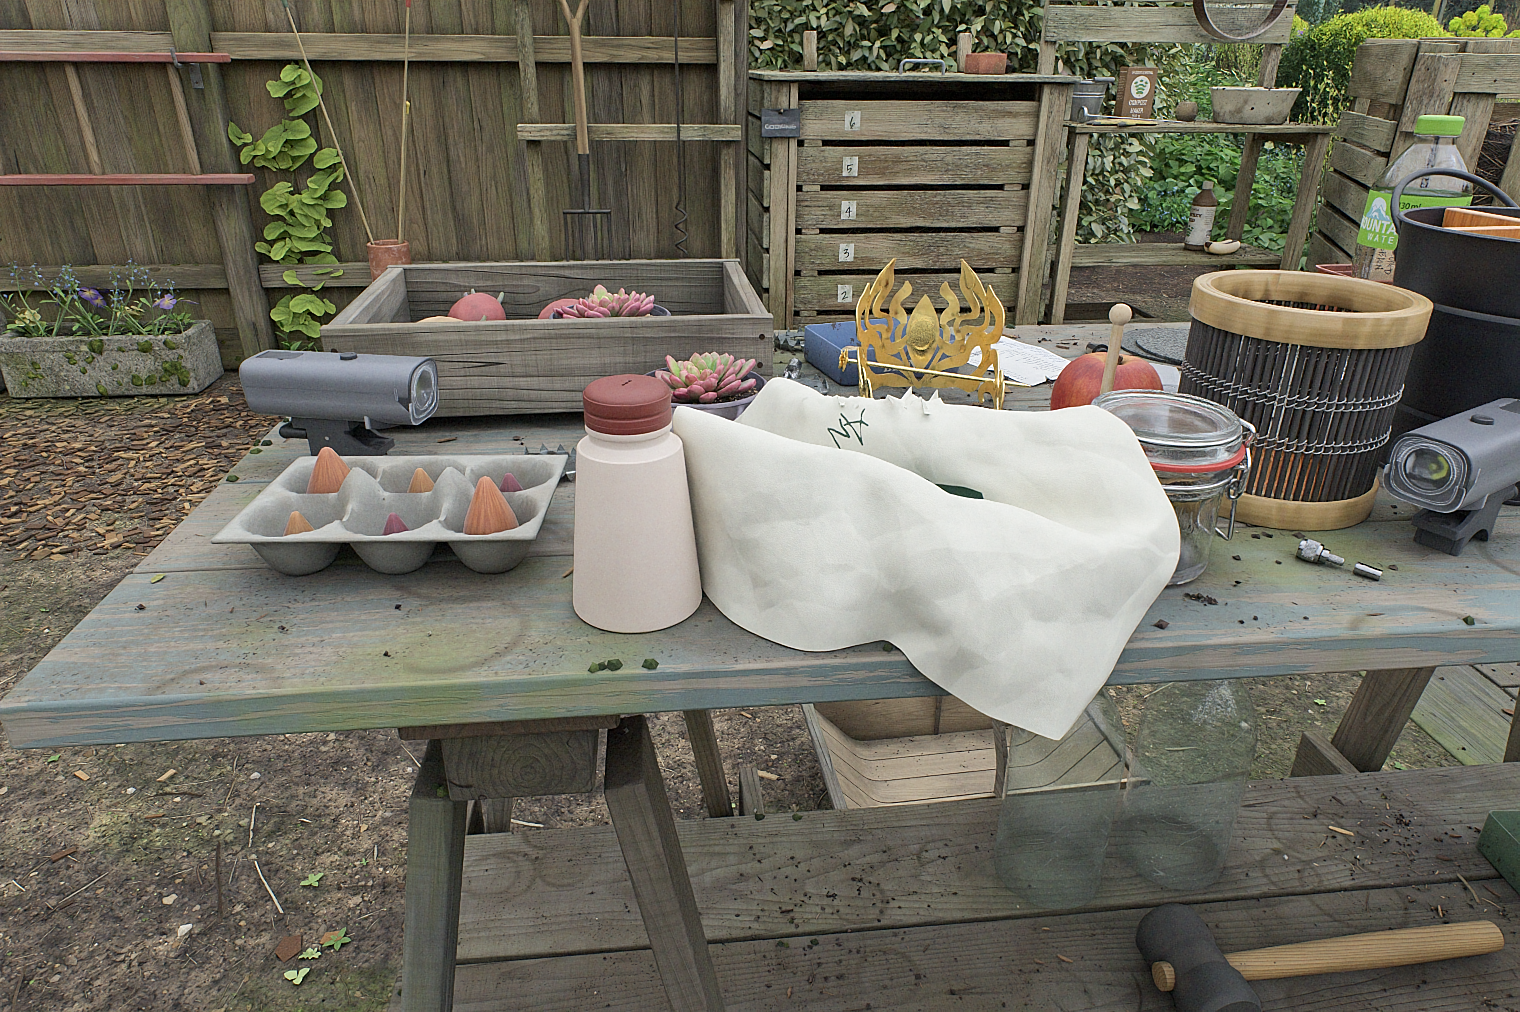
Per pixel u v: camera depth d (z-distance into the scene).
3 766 1.497
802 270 3.318
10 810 1.408
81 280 3.146
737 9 2.983
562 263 0.823
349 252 3.247
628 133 3.013
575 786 0.468
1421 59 2.832
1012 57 4.532
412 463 0.543
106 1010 1.112
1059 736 0.413
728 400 0.619
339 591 0.468
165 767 1.496
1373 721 1.108
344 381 0.563
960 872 0.926
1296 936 0.862
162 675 0.403
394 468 0.536
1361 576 0.490
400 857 1.333
